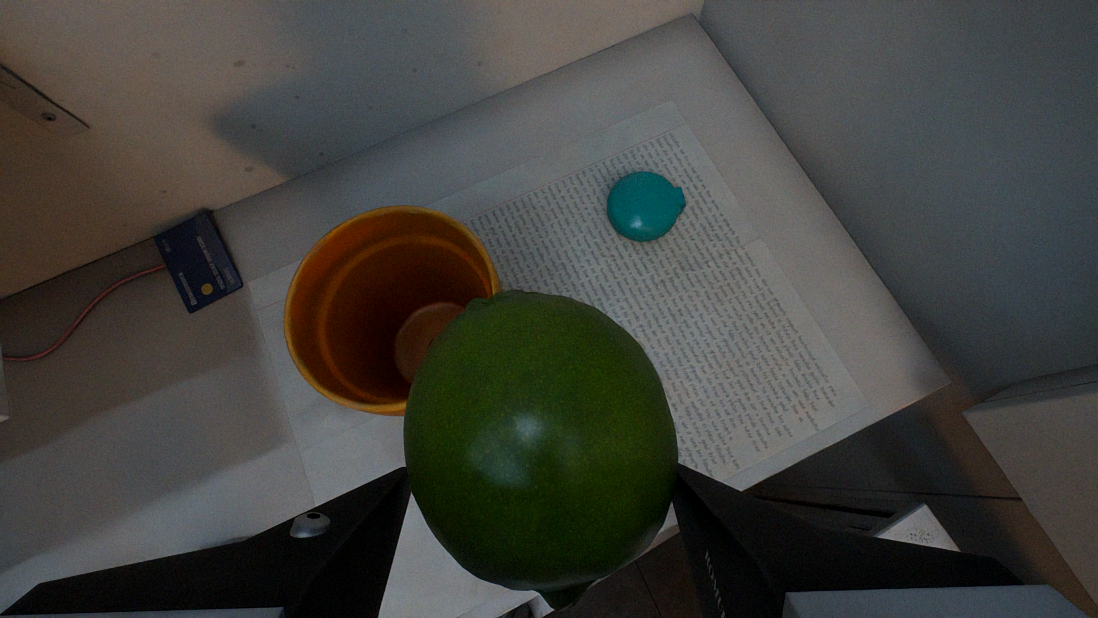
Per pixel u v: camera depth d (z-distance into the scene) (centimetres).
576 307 11.5
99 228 46.7
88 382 46.1
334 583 8.0
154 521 42.4
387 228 36.9
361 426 44.0
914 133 37.9
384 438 43.6
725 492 10.8
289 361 45.9
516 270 47.6
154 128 40.7
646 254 47.5
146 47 35.3
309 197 50.7
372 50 43.0
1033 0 27.5
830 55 42.0
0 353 22.2
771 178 49.3
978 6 30.2
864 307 45.3
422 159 51.4
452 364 10.4
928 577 7.5
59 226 44.7
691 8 55.0
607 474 9.7
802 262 46.8
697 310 45.8
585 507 9.6
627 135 51.3
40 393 45.9
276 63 40.4
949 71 33.4
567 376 9.9
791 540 8.5
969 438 46.2
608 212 46.5
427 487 10.3
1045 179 30.9
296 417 44.4
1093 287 31.0
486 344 10.5
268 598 6.9
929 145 37.1
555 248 48.1
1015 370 38.6
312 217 50.0
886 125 39.9
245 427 44.4
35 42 32.3
